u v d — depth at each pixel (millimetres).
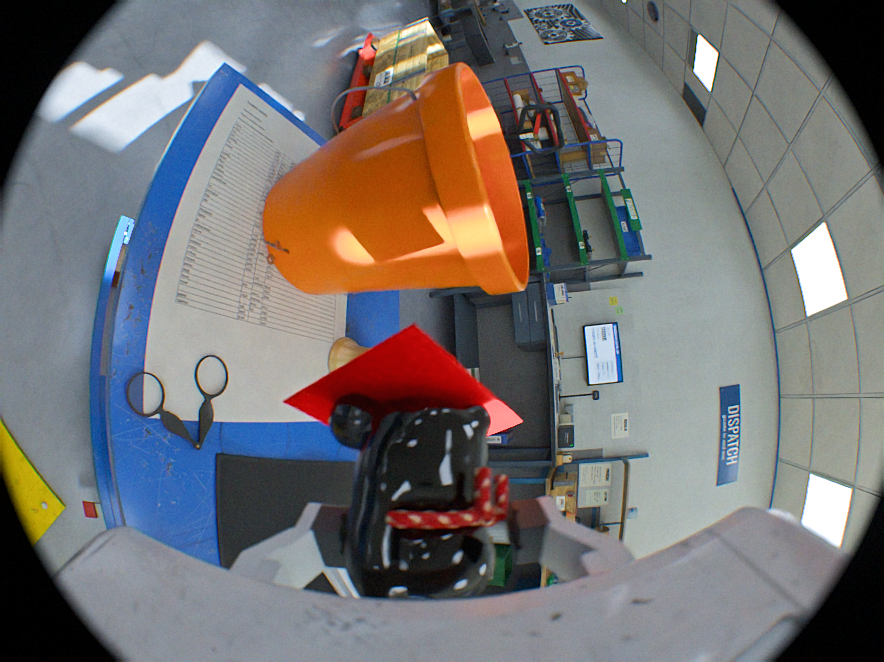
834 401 871
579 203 2794
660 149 2486
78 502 306
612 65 2807
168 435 203
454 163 207
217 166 266
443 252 269
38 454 230
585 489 2339
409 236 264
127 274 176
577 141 2886
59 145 253
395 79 1452
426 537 84
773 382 1738
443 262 281
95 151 390
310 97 1360
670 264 2360
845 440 682
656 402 2252
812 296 1151
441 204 235
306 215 292
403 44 1542
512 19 3626
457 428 109
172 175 212
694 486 1939
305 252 318
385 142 235
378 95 1474
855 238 579
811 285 1148
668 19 1578
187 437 218
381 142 237
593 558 61
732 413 1900
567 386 2567
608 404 2398
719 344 2068
